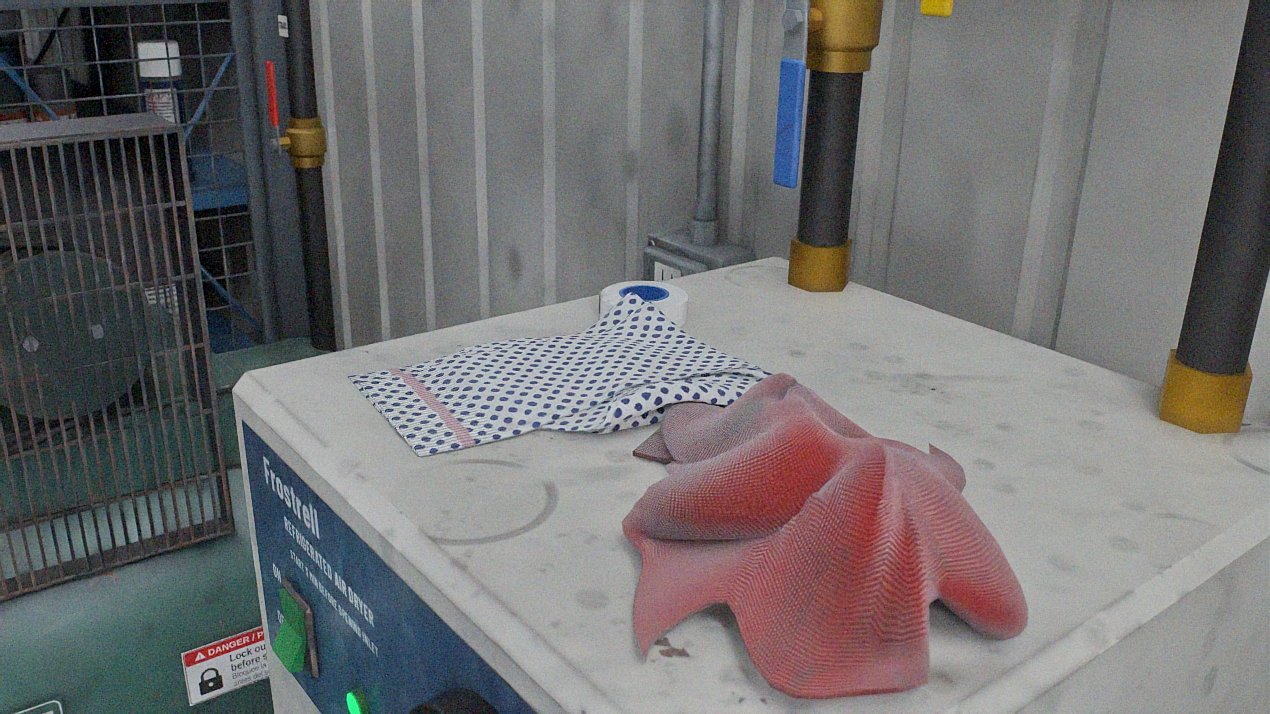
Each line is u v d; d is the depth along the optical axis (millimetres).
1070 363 603
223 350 2099
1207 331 510
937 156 798
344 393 542
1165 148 662
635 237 1124
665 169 1051
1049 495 460
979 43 750
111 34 2628
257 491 563
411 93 1435
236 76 1720
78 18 2880
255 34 1697
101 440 1151
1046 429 522
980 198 776
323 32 1626
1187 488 468
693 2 970
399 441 494
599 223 1157
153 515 1197
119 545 1169
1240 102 476
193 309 1106
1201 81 636
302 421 511
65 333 1032
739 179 981
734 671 347
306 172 1363
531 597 382
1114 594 391
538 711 355
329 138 1686
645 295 663
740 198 987
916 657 329
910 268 840
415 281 1545
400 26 1420
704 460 400
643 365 551
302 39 1305
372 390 535
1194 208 656
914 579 345
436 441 488
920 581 345
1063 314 743
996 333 646
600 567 401
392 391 535
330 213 1743
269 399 537
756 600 356
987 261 783
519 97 1229
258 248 1822
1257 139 473
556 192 1226
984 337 639
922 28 784
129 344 1073
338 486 467
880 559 347
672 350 578
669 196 1055
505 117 1261
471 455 483
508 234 1312
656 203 1073
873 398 552
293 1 1286
